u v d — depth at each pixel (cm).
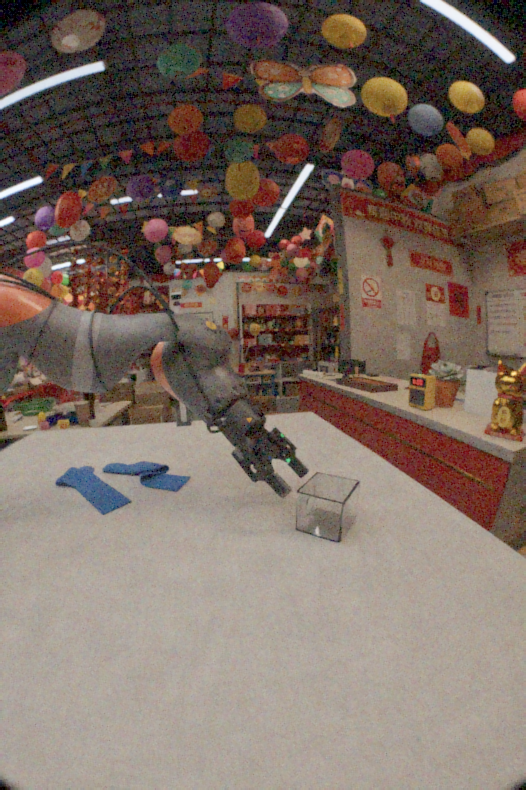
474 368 207.6
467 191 155.6
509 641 13.6
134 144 237.1
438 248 196.4
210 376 44.7
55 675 12.7
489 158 122.3
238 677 17.5
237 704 14.4
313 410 169.9
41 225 199.3
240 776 7.0
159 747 8.8
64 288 403.8
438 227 191.9
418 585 26.8
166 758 7.8
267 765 8.1
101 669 15.6
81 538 36.8
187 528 43.0
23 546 31.0
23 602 20.4
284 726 12.1
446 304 209.0
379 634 21.1
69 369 34.0
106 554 34.2
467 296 212.6
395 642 19.5
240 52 109.0
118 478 60.4
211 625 24.1
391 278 193.6
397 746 7.9
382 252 187.7
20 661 12.2
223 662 19.2
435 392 83.9
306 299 555.6
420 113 83.8
